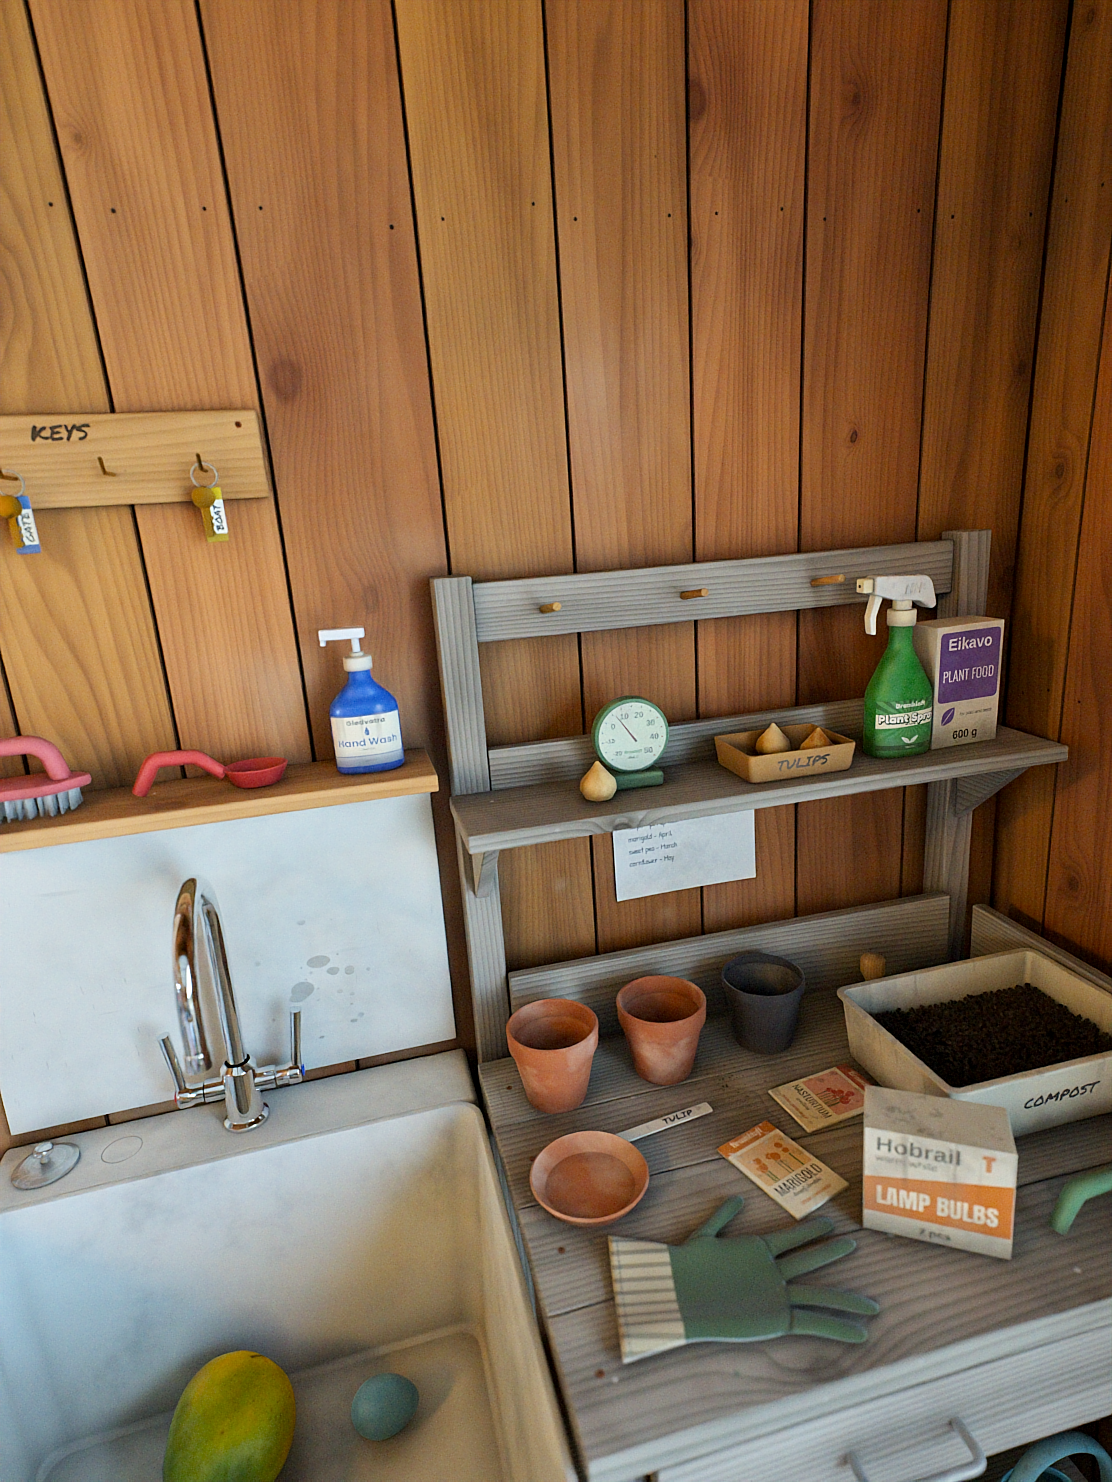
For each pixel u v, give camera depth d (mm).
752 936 1194
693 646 1152
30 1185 1007
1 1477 946
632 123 982
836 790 1021
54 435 900
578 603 1054
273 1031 1126
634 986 1114
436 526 1031
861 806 1279
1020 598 1247
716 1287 793
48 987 1042
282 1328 1086
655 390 1058
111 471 920
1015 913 1337
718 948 1185
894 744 1077
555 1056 987
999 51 1065
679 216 1017
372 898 1116
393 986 1153
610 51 960
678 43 975
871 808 1284
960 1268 806
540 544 1067
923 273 1107
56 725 980
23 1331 1003
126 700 992
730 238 1038
